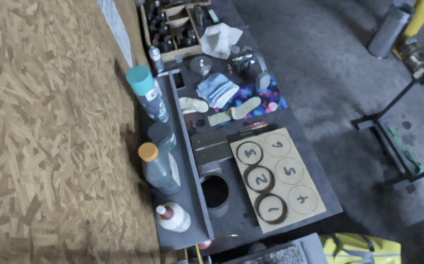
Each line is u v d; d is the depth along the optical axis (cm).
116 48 71.1
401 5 220.2
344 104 234.4
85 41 45.3
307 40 281.3
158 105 68.3
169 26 159.8
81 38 43.4
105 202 36.5
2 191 16.9
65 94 32.4
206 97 136.1
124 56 80.2
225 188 98.7
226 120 128.8
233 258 175.6
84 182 31.6
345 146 212.7
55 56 31.7
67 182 27.4
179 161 70.0
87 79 42.2
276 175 109.9
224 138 107.0
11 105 20.5
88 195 31.7
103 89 49.9
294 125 125.2
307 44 277.9
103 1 66.4
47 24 30.8
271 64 265.3
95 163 36.8
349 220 182.1
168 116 77.9
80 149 33.1
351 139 215.6
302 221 102.2
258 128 125.7
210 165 108.2
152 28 152.6
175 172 60.7
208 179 94.8
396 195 187.7
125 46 85.0
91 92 42.7
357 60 262.2
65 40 36.0
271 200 104.6
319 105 235.5
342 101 236.2
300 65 262.3
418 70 148.1
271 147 116.7
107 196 37.8
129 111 67.8
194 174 66.1
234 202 108.1
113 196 40.3
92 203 32.2
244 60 134.8
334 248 146.6
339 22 296.3
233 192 110.3
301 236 179.6
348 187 194.8
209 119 129.9
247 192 109.9
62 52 34.1
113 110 53.3
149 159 48.2
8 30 21.5
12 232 16.7
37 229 19.9
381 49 252.1
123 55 79.0
